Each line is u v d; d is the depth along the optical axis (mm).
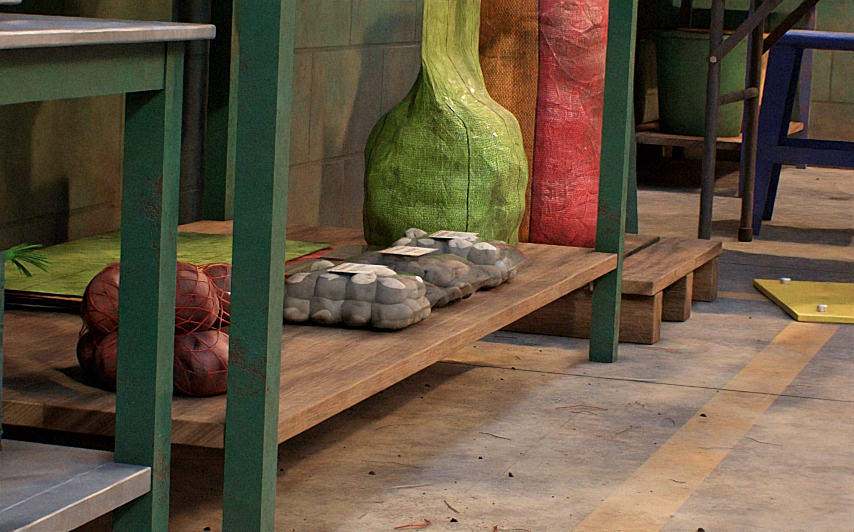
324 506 2386
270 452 1989
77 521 1765
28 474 1843
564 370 3268
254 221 1951
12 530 1666
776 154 5103
